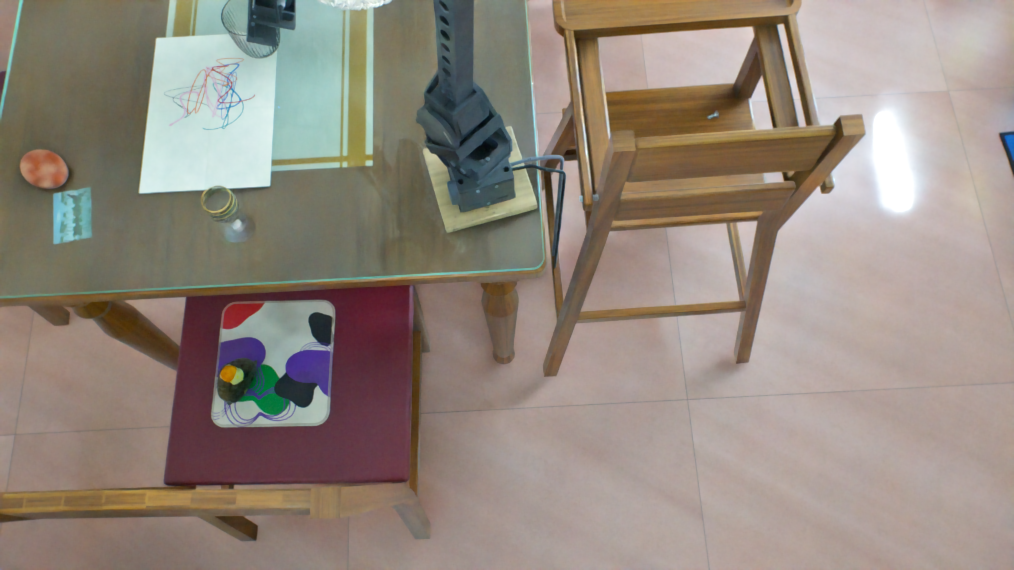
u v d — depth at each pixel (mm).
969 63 2242
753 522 1850
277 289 1279
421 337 1837
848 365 1967
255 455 1482
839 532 1838
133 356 2024
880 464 1886
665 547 1838
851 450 1899
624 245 2088
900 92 2217
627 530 1852
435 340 2016
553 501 1878
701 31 2301
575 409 1949
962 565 1808
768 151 1155
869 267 2050
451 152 1161
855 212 2101
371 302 1576
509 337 1759
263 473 1471
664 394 1955
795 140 1130
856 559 1818
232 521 1713
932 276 2037
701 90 1586
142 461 1935
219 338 1556
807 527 1844
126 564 1857
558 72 2268
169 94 1381
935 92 2214
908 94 2214
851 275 2044
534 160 1291
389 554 1849
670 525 1853
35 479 1928
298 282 1268
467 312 2039
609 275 2061
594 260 1530
